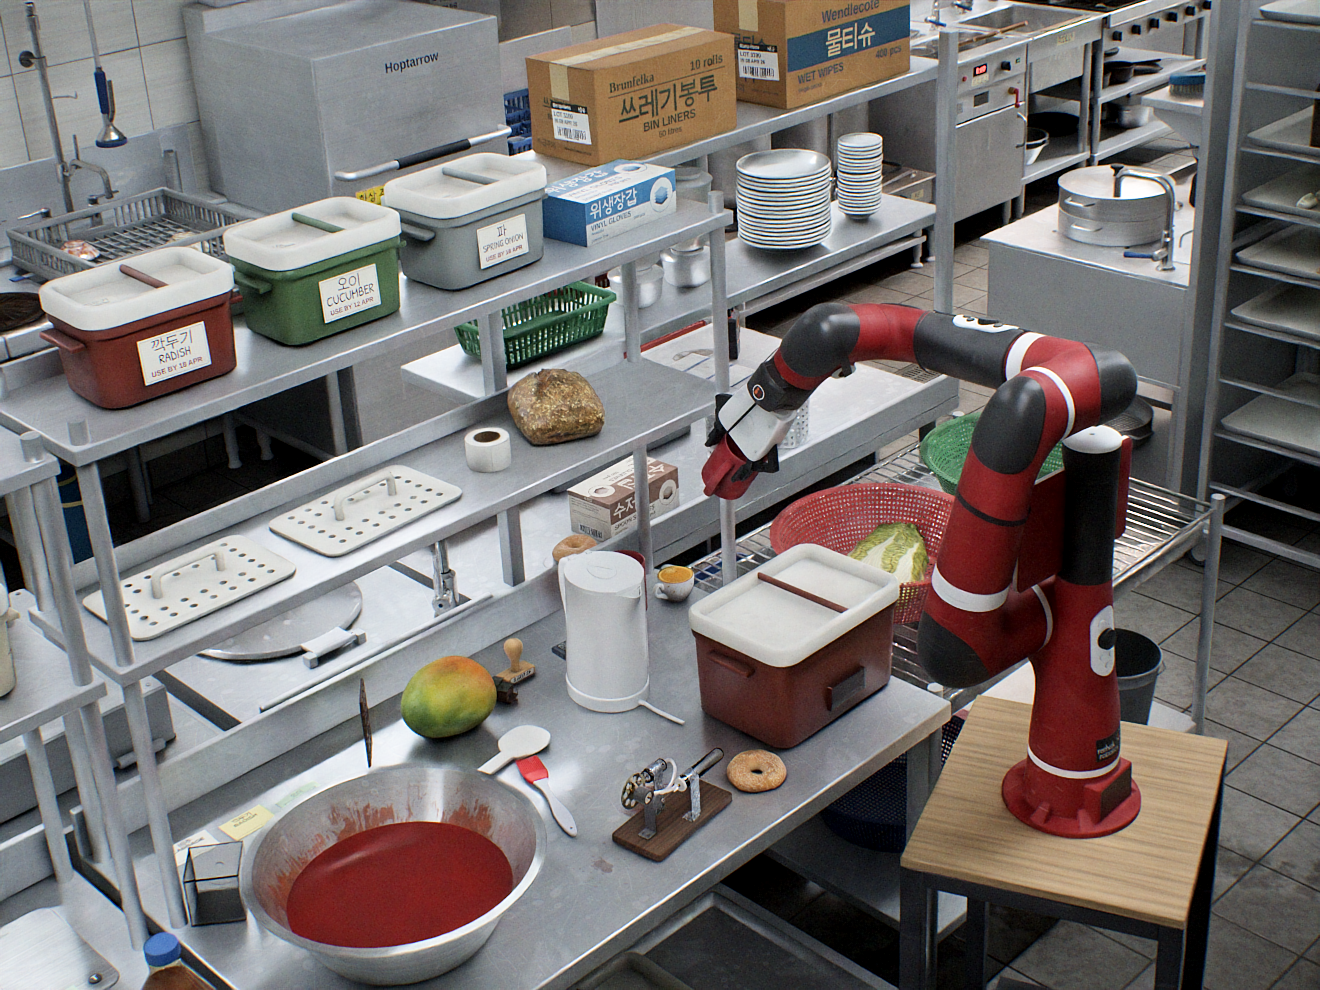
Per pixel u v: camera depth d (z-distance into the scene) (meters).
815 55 3.410
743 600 2.870
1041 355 2.453
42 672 2.296
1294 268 4.473
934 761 3.020
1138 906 2.527
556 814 2.650
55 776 2.779
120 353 2.214
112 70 5.244
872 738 2.796
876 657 2.873
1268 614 4.693
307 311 2.393
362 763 2.811
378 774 2.574
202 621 2.391
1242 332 4.864
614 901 2.479
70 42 5.130
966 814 2.736
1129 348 4.836
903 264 7.275
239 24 5.325
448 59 5.161
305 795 2.532
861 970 3.245
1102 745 2.648
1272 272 4.524
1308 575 4.863
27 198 5.150
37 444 2.120
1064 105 8.699
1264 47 4.512
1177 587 4.841
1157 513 3.524
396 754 2.828
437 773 2.573
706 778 2.725
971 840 2.679
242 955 2.422
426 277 2.594
